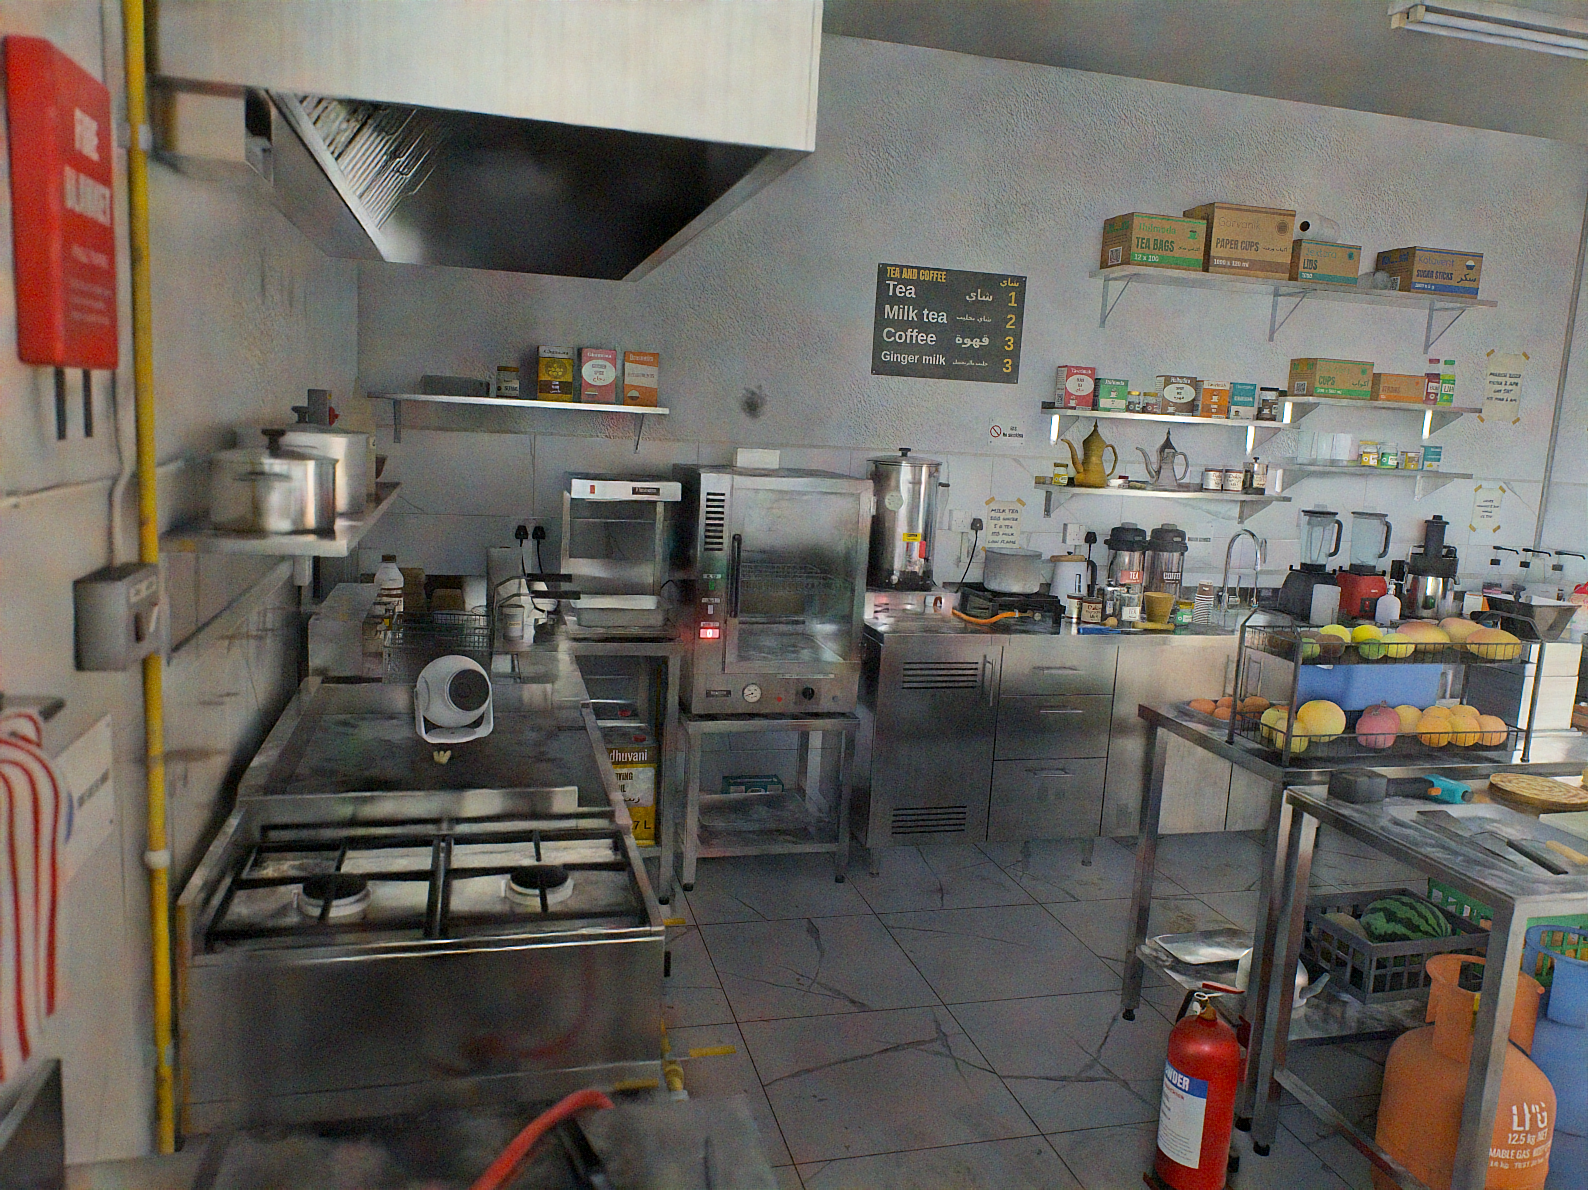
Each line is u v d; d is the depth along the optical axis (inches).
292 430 72.73
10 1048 34.31
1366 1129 109.31
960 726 161.24
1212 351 189.28
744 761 179.83
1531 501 210.85
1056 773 166.38
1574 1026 95.45
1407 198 194.07
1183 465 191.10
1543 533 211.64
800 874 162.37
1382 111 188.73
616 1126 49.64
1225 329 189.25
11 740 35.51
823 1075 113.24
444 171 125.99
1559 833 89.97
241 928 62.75
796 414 173.12
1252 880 169.44
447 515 162.58
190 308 66.62
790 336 171.00
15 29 41.33
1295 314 192.14
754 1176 46.90
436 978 64.55
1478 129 195.46
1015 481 184.00
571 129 128.63
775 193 167.10
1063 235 179.43
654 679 174.04
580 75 58.58
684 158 100.04
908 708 158.76
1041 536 186.71
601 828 81.97
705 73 60.12
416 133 109.42
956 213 174.48
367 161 99.90
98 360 45.89
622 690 173.05
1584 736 119.69
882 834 160.82
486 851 78.69
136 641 50.03
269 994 62.33
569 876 75.49
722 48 60.14
